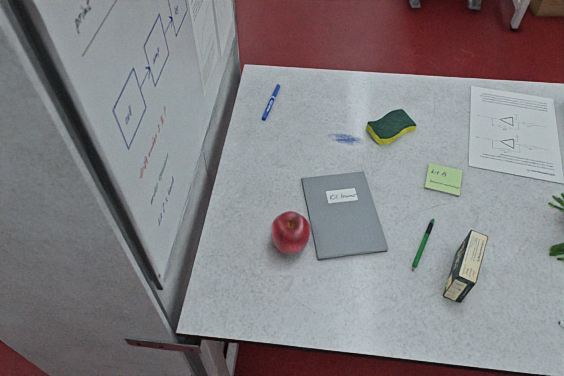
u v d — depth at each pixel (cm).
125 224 61.2
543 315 85.7
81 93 46.1
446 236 96.5
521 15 260.2
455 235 96.6
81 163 48.1
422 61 253.0
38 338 96.8
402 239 96.2
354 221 97.8
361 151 111.6
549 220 98.7
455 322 85.1
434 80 127.5
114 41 52.3
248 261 93.4
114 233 57.7
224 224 99.0
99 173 54.8
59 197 52.6
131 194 60.7
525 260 92.8
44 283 73.0
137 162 61.8
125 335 88.8
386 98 123.2
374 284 90.0
